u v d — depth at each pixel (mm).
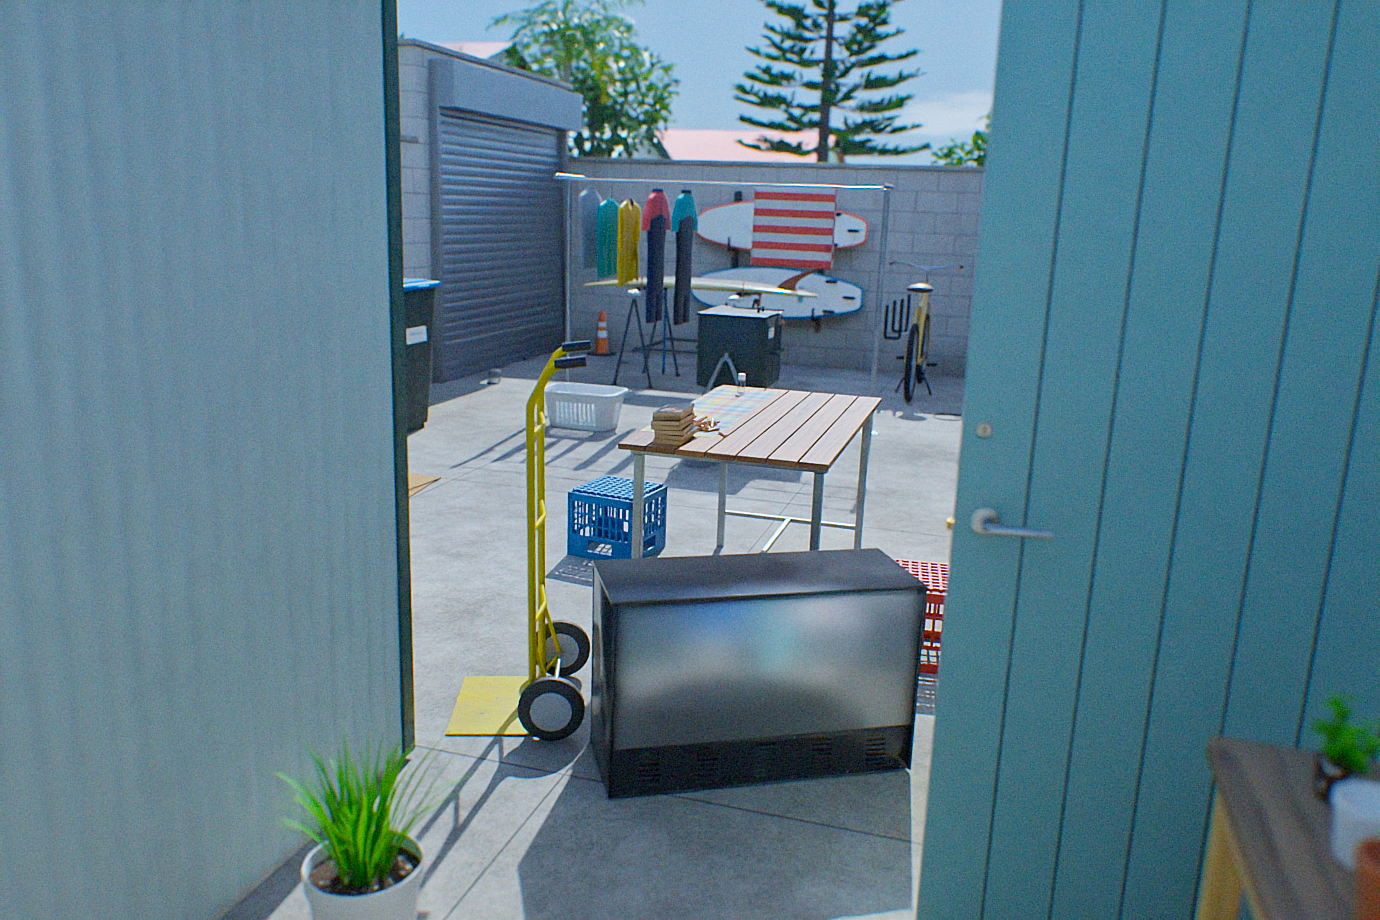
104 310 1901
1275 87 1815
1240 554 1988
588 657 3638
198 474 2164
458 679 3604
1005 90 1909
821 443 3861
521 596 4380
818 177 10799
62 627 1882
